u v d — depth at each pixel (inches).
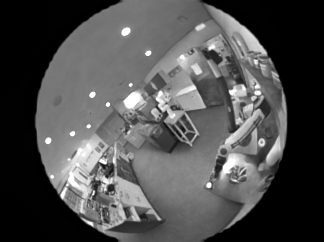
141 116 108.04
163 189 53.26
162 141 79.54
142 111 92.84
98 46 16.38
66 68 9.00
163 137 80.25
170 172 65.52
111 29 11.61
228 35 18.81
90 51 15.03
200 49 60.03
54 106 12.04
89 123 92.73
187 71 75.45
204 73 64.23
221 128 61.75
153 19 16.79
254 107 4.97
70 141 51.65
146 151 123.98
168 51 86.96
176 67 95.16
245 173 8.86
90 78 32.44
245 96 24.12
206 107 102.69
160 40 48.30
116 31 14.86
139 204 34.15
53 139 15.93
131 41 30.44
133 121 155.92
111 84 69.32
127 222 12.33
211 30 29.05
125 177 63.69
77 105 37.56
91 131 135.37
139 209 31.44
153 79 139.95
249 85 45.25
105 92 72.25
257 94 14.20
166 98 84.98
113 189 37.05
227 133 23.43
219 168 9.06
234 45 25.47
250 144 12.58
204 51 8.42
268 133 7.06
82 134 87.55
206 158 53.01
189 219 18.80
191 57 58.50
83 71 21.81
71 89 21.44
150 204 42.90
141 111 92.22
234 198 6.06
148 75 156.60
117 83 80.61
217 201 20.54
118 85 88.77
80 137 84.53
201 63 57.46
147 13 10.26
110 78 56.94
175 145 89.84
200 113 103.34
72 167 91.36
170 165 72.70
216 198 22.88
